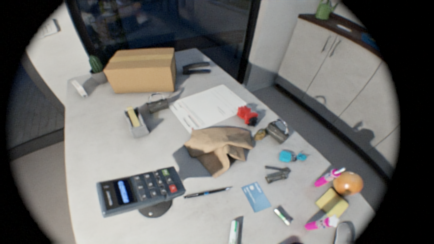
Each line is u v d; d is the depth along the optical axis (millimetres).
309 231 405
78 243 377
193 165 539
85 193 471
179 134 622
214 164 537
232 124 655
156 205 451
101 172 518
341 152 1398
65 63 883
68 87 825
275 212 443
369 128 1184
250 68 1668
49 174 1243
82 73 977
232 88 808
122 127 643
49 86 927
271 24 1332
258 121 666
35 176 1221
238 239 400
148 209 443
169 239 400
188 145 576
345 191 428
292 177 511
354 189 414
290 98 1877
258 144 594
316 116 1680
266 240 397
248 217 436
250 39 1445
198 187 492
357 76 1126
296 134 623
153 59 722
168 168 419
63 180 1216
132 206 320
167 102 687
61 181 1210
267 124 656
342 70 1213
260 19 1286
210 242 396
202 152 548
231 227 410
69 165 531
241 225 423
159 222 427
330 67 1292
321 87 1444
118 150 574
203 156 552
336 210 428
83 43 903
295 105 1799
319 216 429
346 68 1177
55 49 799
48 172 1254
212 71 908
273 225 420
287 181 502
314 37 1295
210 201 465
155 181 380
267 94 1918
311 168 530
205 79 857
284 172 522
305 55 1448
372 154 1221
